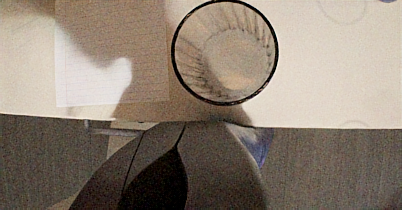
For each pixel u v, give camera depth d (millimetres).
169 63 306
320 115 285
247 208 90
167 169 124
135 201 108
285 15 288
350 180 1056
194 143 126
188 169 109
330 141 1066
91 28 317
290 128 1088
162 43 306
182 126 141
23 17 333
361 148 1048
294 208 1090
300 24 286
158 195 122
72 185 1226
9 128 1275
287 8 287
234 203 92
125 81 312
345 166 1058
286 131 1090
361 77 278
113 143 1177
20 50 334
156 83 307
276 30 289
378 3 272
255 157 255
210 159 114
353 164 1053
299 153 1084
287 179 1093
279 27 289
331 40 281
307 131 1079
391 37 271
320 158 1073
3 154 1287
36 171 1255
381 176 1036
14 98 337
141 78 310
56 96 326
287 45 288
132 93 311
